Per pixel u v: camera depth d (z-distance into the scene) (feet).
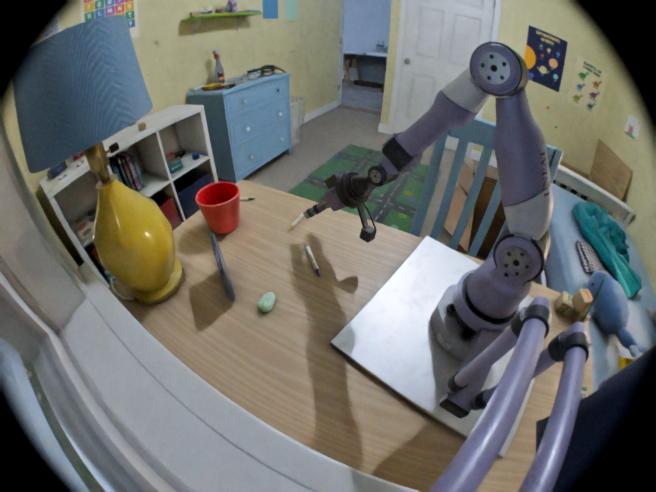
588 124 5.414
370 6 14.584
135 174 4.388
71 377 0.650
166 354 0.948
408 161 1.204
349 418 1.134
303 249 1.975
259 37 6.487
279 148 7.627
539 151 0.710
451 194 2.435
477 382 0.937
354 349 1.377
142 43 3.680
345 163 7.856
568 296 1.457
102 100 0.699
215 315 1.543
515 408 0.287
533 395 1.100
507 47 0.592
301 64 8.873
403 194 6.704
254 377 1.278
